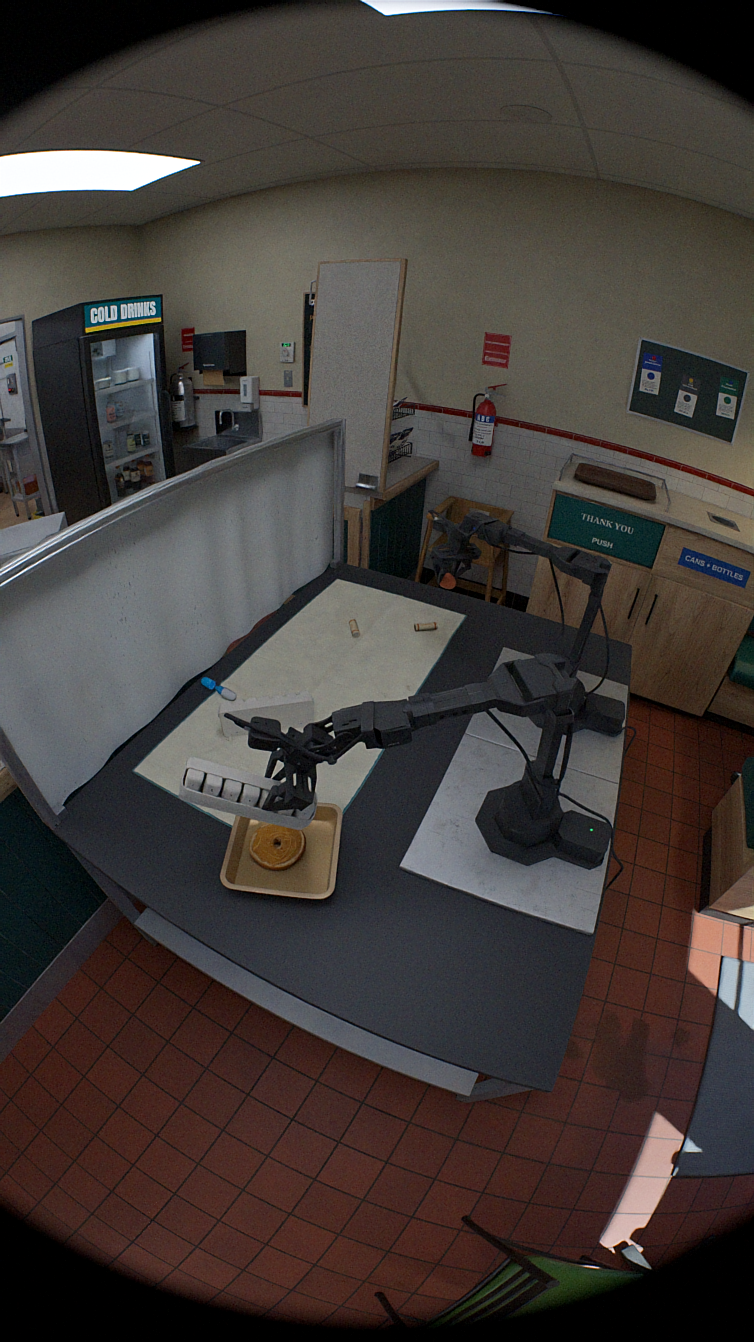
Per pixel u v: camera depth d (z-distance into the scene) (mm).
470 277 2113
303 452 1533
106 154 1074
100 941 1374
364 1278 550
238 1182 811
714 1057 1072
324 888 916
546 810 943
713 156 805
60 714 942
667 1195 680
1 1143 644
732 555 1882
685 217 1420
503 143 1310
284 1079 1114
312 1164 895
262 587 1585
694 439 2093
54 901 1155
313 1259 605
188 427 3312
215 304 2765
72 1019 1130
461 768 1165
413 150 1525
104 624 1009
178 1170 803
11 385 4112
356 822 1048
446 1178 869
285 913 867
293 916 864
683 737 2339
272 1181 832
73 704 973
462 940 841
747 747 2281
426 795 1115
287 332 2715
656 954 1441
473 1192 824
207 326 2891
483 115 1049
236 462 1205
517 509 2785
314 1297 458
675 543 1994
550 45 440
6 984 973
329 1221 735
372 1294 487
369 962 801
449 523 1248
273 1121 998
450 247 2044
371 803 1091
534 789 949
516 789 1019
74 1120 842
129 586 1047
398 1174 882
